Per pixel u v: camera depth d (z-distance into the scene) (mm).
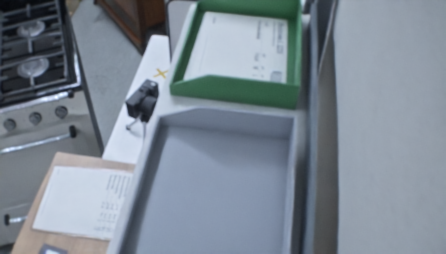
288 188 539
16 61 1579
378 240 346
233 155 602
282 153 600
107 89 2753
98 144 1746
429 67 278
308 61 708
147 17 2614
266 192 562
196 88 663
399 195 312
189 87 665
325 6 747
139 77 1702
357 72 519
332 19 780
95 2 3346
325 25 777
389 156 351
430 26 280
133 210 547
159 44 1826
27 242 1152
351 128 520
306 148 591
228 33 768
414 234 269
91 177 1273
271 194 560
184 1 1183
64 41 1635
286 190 562
